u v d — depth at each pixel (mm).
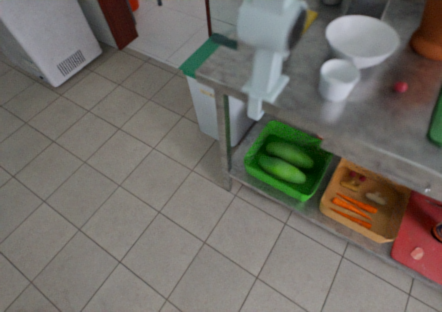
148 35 2288
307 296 1183
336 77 693
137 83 1974
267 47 556
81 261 1311
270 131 1352
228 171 1255
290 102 673
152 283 1243
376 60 653
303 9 537
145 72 2035
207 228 1369
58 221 1428
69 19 1800
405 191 1119
